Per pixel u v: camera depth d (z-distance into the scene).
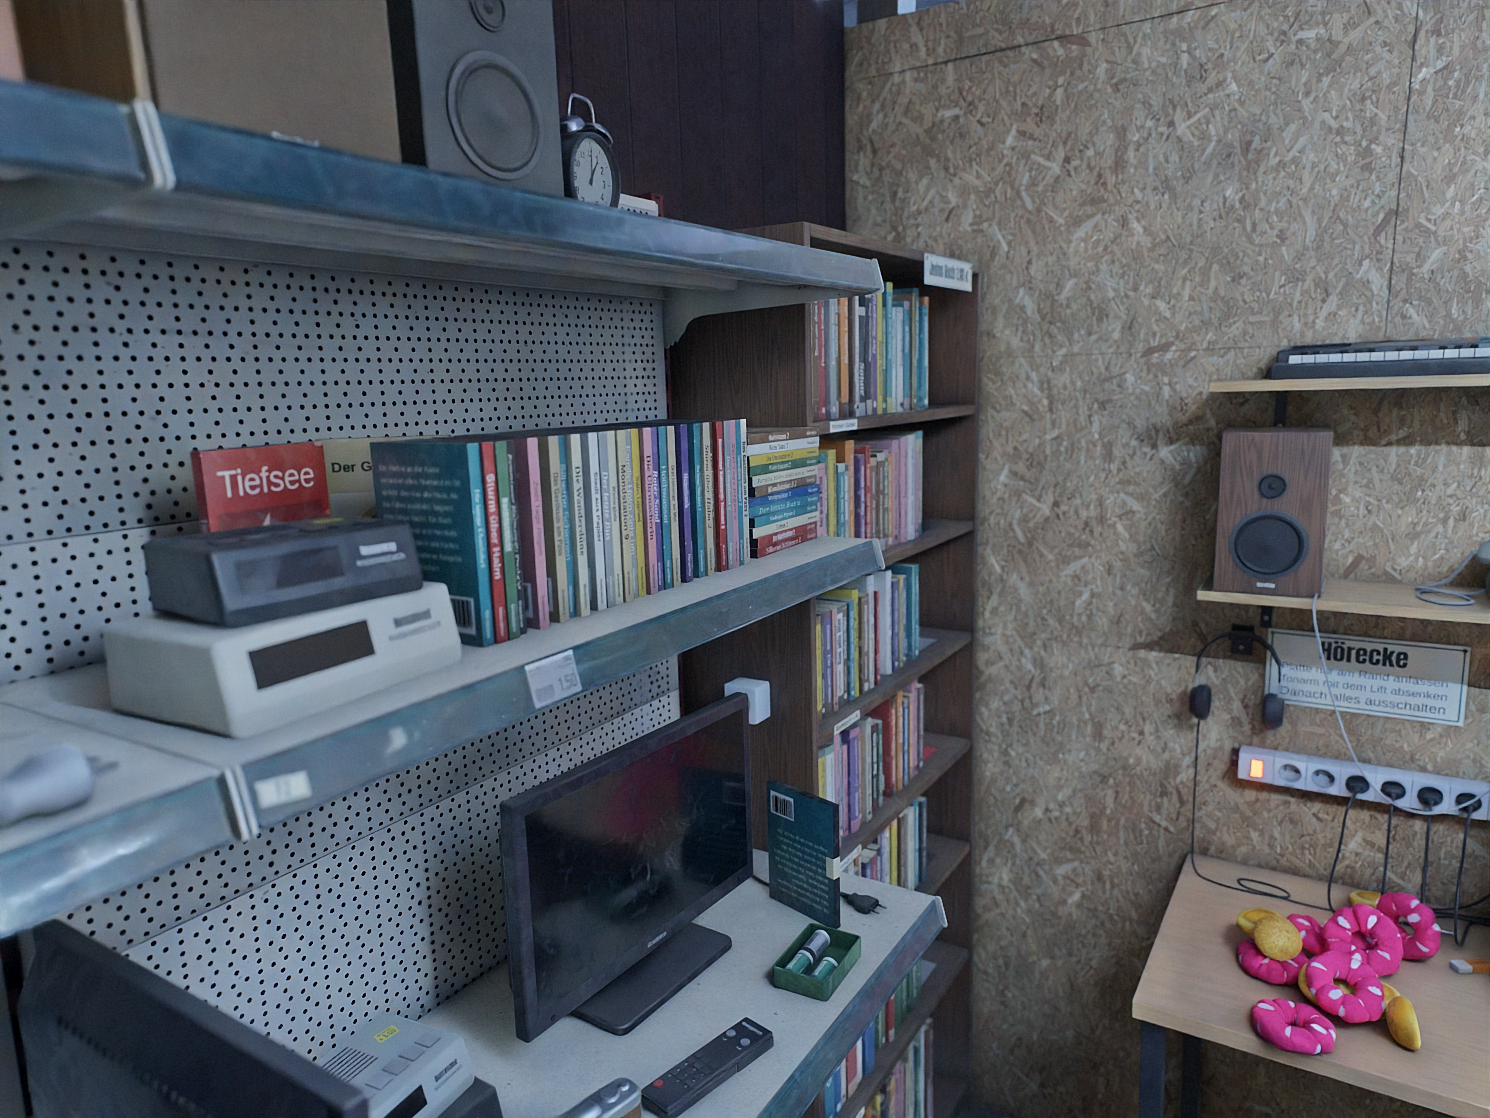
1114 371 2.063
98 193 0.601
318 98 0.749
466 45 0.896
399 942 1.353
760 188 1.993
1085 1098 2.373
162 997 0.753
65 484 0.888
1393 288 1.795
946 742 2.322
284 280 1.048
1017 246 2.124
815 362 1.635
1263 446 1.752
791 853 1.483
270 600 0.746
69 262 0.879
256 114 0.709
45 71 0.697
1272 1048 1.544
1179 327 1.985
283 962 1.105
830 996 1.281
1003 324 2.166
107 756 0.677
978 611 2.307
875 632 1.900
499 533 0.927
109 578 0.924
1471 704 1.839
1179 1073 2.243
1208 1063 2.205
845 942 1.382
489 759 1.346
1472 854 1.879
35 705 0.795
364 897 1.190
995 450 2.222
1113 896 2.253
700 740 1.369
